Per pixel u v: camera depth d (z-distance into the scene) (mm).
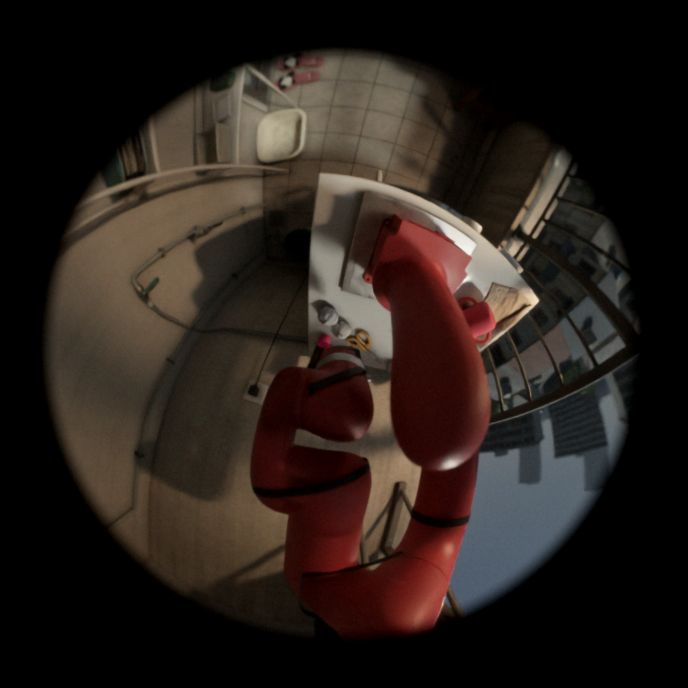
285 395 130
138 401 200
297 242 886
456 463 50
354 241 207
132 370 187
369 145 304
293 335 709
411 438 67
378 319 368
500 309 231
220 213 404
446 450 51
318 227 202
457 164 242
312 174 498
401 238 132
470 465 92
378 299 215
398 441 79
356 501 82
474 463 91
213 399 464
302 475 90
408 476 429
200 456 316
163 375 345
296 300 842
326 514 68
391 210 151
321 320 349
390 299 163
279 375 151
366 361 557
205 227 315
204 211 309
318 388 137
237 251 689
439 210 134
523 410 182
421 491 112
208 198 280
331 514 69
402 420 77
